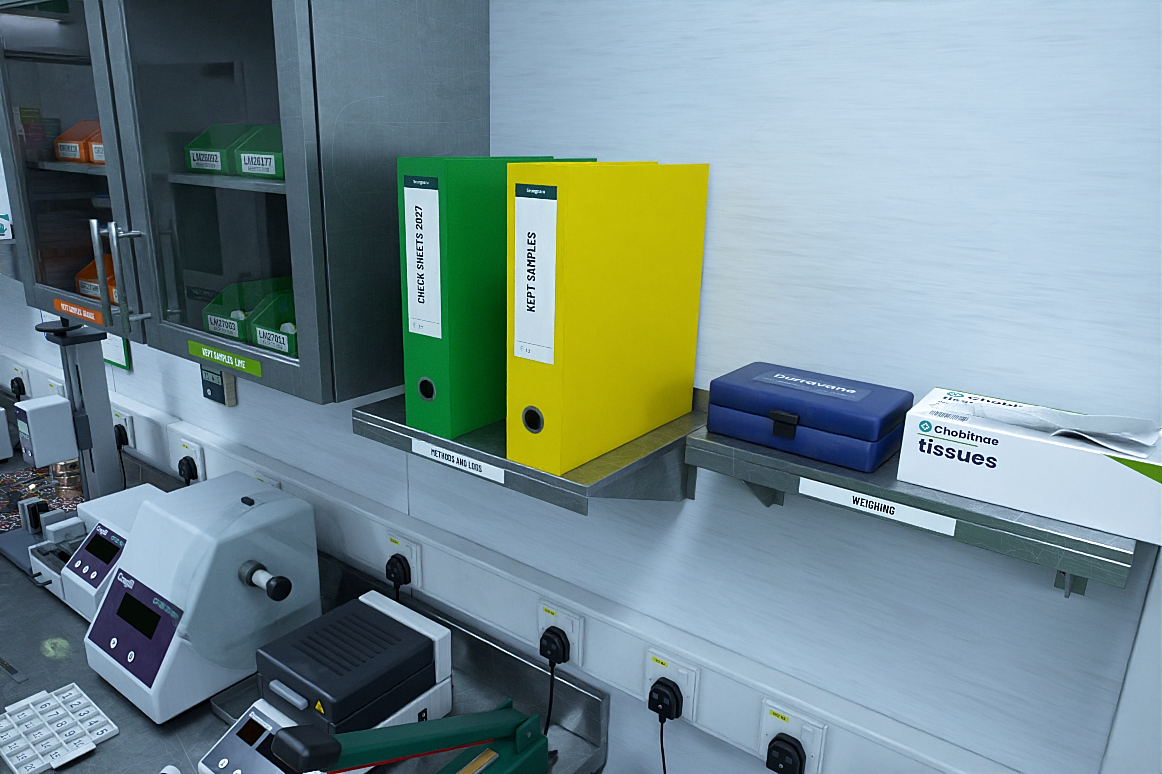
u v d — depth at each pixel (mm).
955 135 835
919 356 905
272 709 1254
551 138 1141
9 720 1320
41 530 1836
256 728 1229
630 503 1199
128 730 1318
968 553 919
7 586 1716
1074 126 773
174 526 1396
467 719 1124
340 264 1038
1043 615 886
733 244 1010
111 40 1180
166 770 1200
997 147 815
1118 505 695
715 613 1150
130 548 1445
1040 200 803
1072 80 766
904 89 855
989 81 807
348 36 982
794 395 860
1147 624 792
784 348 999
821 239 942
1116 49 741
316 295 1021
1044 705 906
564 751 1299
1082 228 787
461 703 1402
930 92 841
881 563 984
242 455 1776
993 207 829
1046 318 822
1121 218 766
